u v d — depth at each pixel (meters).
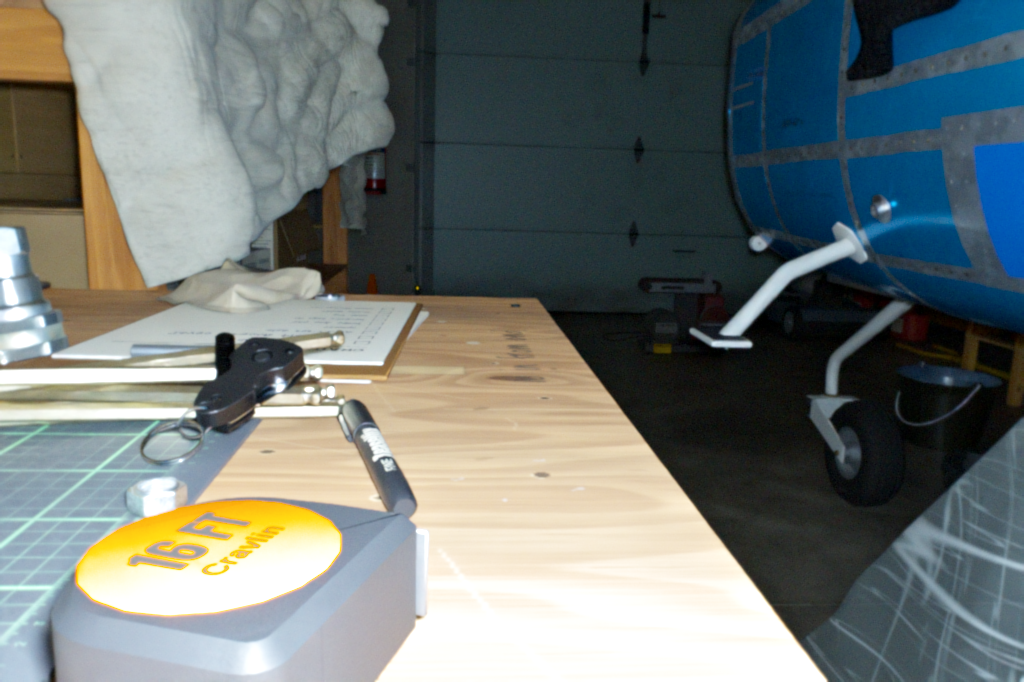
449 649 0.218
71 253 1.175
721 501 2.134
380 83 1.681
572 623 0.233
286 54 1.407
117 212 1.041
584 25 4.963
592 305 5.303
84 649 0.153
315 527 0.197
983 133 0.866
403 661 0.212
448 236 5.150
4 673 0.197
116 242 1.048
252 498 0.216
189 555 0.179
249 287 0.721
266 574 0.172
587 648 0.221
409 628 0.211
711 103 5.110
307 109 1.474
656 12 4.981
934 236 1.022
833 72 1.195
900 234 1.102
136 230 0.983
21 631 0.215
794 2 1.367
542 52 4.974
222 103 1.086
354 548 0.189
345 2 1.619
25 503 0.299
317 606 0.165
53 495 0.307
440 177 5.075
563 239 5.208
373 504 0.316
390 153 5.073
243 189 1.033
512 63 4.974
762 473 2.360
